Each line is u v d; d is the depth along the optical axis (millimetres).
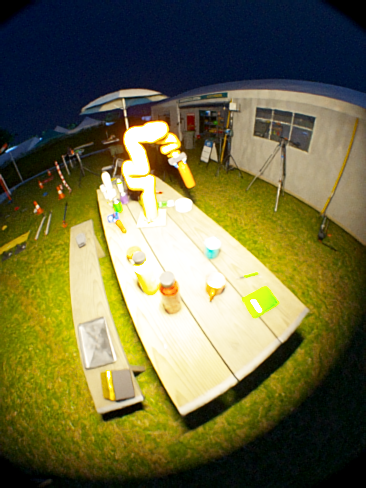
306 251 1732
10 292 1371
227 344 506
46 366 846
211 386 396
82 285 1040
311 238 1904
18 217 2965
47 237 2184
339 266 1479
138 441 524
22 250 2001
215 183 3256
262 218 2282
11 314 1161
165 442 531
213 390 384
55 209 2932
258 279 705
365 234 1585
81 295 978
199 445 505
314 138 1854
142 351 1076
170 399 793
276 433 466
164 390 846
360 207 1562
